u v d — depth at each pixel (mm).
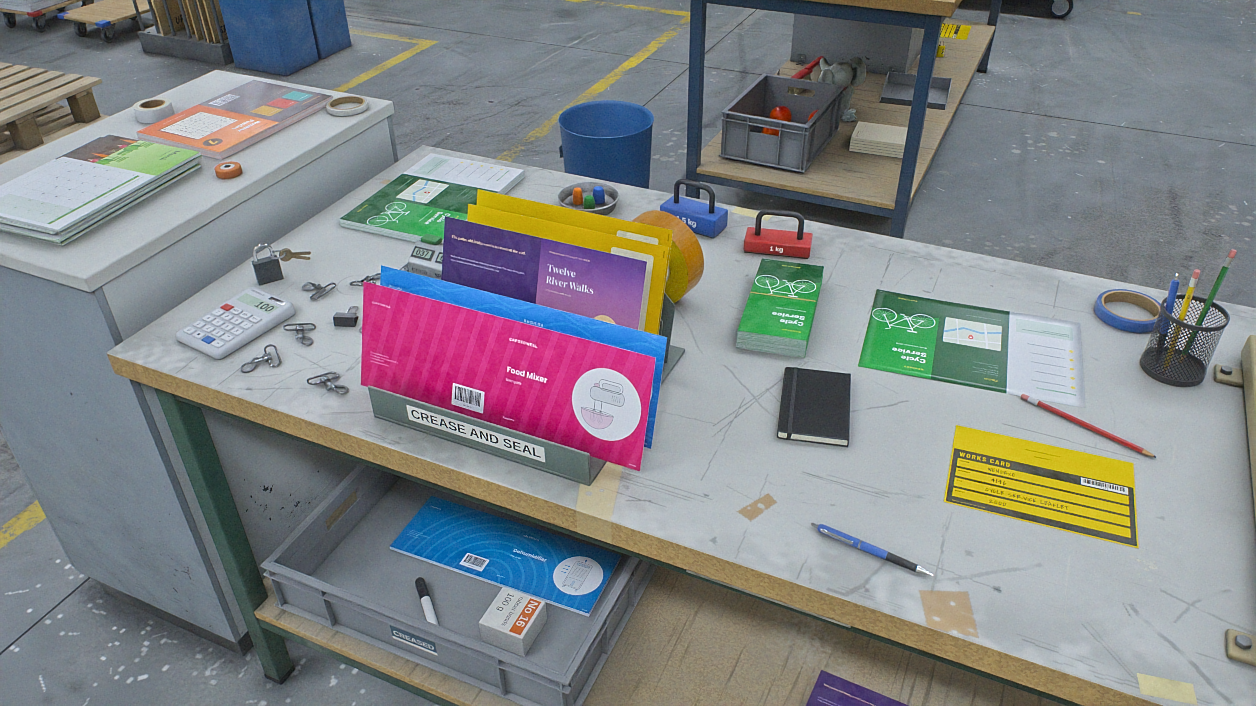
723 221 1644
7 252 1428
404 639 1618
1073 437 1211
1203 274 3035
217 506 1578
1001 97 4260
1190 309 1442
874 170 3172
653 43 4914
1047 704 1556
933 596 1010
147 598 1937
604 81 4482
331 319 1451
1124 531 1080
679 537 1083
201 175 1634
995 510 1109
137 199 1553
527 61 4723
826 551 1063
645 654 1645
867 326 1417
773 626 1689
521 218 1278
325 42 4774
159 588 1882
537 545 1824
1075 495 1127
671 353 1358
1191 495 1125
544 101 4293
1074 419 1230
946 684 1589
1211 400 1267
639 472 1170
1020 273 1532
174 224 1492
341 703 1826
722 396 1288
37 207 1480
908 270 1544
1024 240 3224
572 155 3041
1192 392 1281
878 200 2998
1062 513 1104
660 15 5300
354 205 1754
